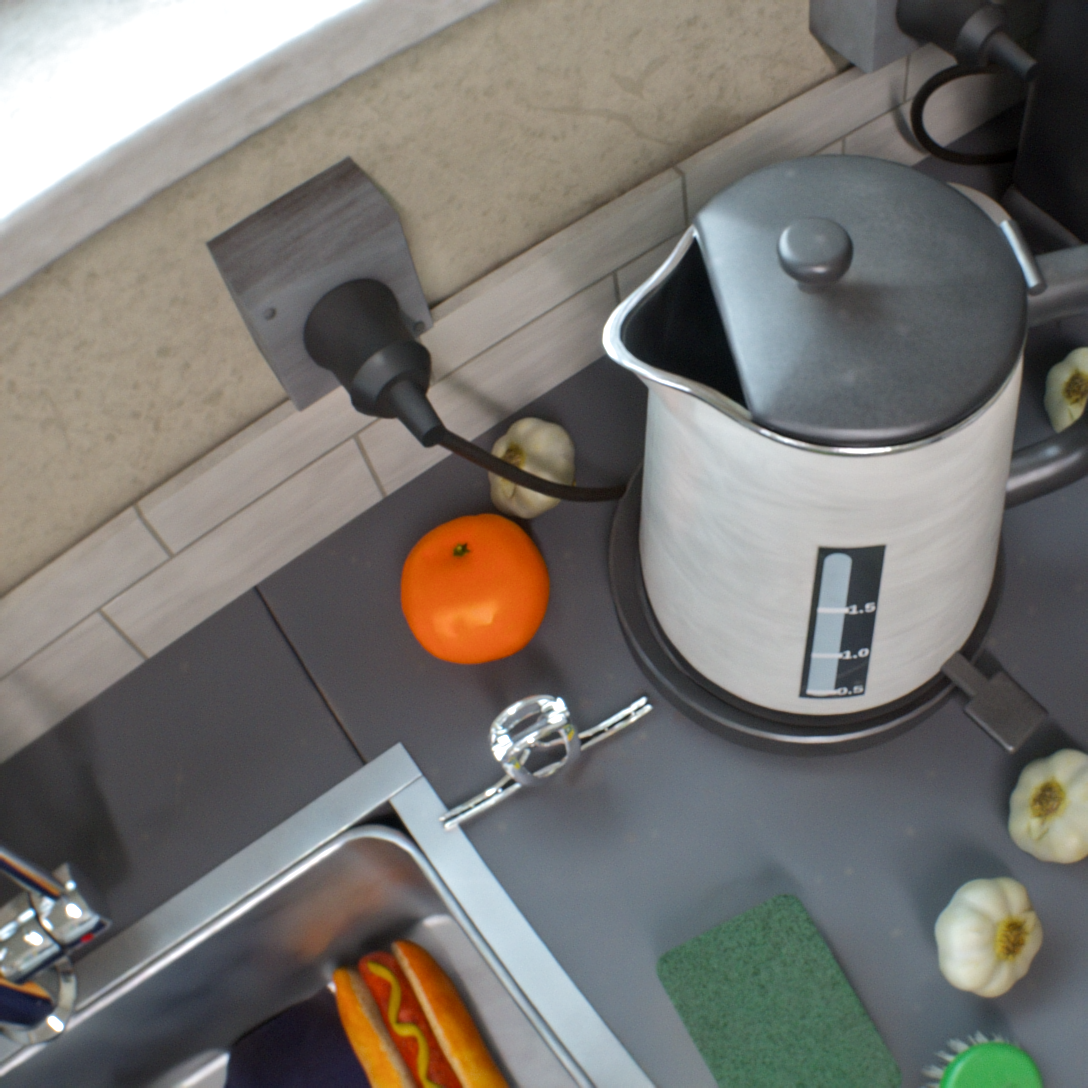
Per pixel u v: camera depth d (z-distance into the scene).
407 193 0.526
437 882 0.528
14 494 0.481
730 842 0.537
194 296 0.483
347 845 0.540
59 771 0.555
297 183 0.481
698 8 0.560
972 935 0.474
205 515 0.549
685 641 0.530
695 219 0.426
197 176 0.444
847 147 0.684
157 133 0.386
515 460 0.601
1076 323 0.676
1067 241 0.659
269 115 0.413
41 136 0.385
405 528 0.623
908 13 0.570
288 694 0.577
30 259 0.381
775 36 0.608
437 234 0.556
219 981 0.554
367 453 0.600
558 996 0.501
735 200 0.427
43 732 0.566
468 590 0.549
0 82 0.405
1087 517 0.614
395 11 0.418
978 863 0.528
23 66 0.408
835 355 0.391
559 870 0.532
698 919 0.520
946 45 0.566
